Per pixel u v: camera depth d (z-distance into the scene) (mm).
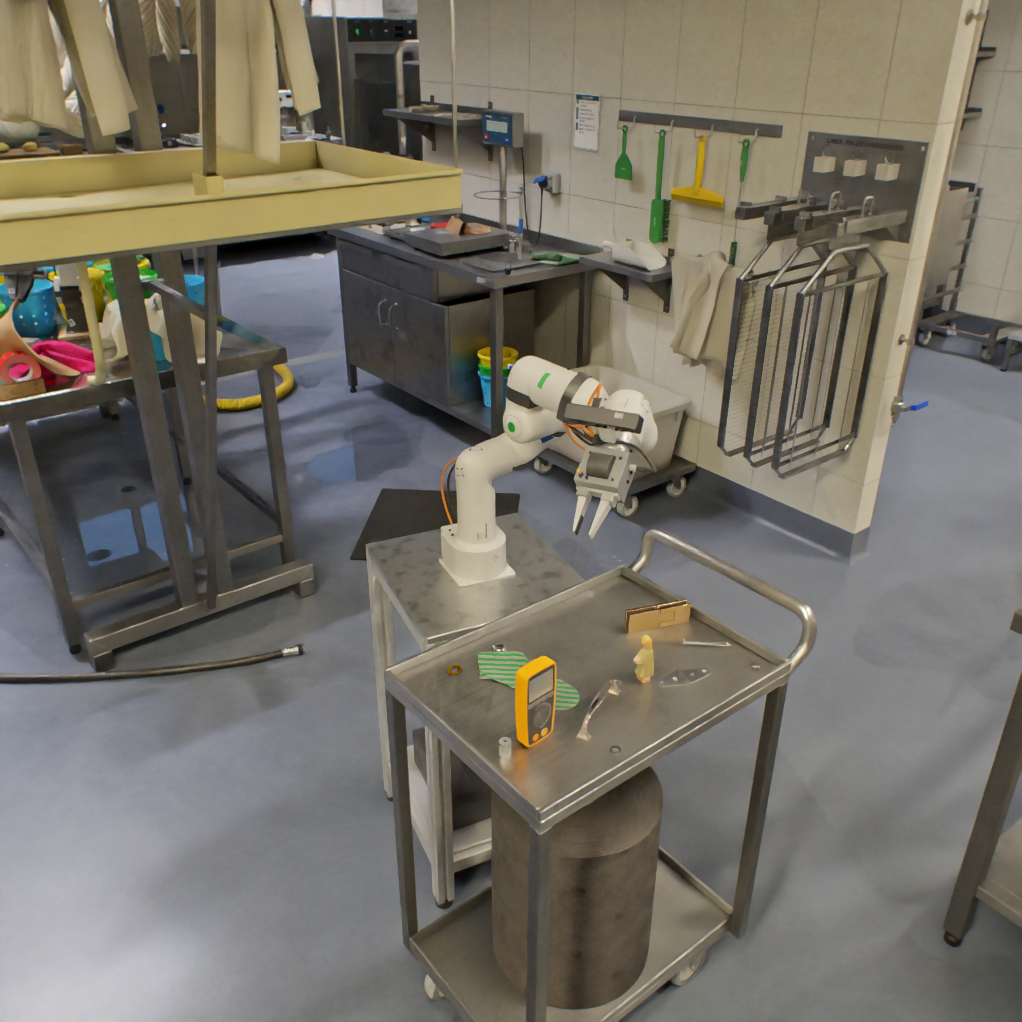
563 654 1682
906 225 2998
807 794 2482
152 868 2261
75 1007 1950
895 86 2909
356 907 2162
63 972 2020
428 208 2177
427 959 1852
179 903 2173
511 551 2099
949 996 1978
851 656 3020
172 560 2946
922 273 3050
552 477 4191
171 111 7662
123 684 2881
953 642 3091
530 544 2127
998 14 5451
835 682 2901
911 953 2067
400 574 2010
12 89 1961
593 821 1670
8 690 2856
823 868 2268
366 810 2425
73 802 2451
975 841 1949
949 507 3945
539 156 4249
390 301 4529
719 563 1775
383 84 5927
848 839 2348
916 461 4355
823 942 2088
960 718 2756
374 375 4871
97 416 4809
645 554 1931
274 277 7402
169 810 2425
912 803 2457
